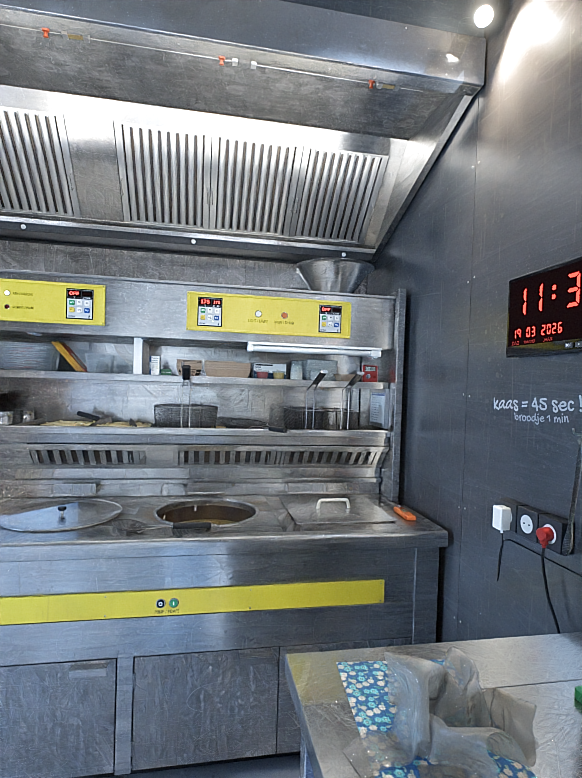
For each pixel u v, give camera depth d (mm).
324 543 1677
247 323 2105
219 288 2082
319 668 884
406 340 2241
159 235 2422
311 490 2193
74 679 1590
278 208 2457
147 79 1856
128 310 2014
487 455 1585
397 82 1649
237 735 1699
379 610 1787
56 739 1585
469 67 1634
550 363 1310
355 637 1772
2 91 1937
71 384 2415
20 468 2050
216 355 2546
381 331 2227
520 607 1403
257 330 2114
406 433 2212
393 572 1806
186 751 1667
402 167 2309
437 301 1954
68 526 1660
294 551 1658
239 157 2231
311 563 1745
